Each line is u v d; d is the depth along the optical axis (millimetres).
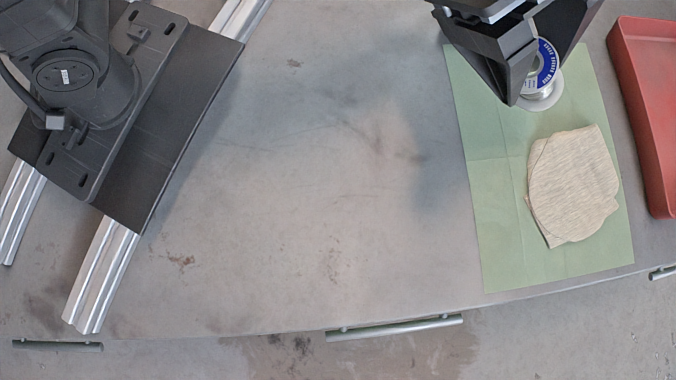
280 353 1193
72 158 369
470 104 425
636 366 1167
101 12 275
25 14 202
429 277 395
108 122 368
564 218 397
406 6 447
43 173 367
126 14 397
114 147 372
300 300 392
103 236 372
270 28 442
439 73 432
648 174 398
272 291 394
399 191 410
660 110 423
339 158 416
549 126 421
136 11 401
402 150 417
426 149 417
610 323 1197
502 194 408
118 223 379
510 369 1179
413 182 411
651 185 394
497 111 424
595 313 1204
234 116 424
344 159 416
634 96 403
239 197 409
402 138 419
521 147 417
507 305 1214
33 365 1172
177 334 386
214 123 423
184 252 400
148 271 396
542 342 1192
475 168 413
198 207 408
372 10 445
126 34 392
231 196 409
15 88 283
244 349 1195
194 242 402
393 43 438
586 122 422
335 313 390
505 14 232
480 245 400
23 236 402
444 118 423
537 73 312
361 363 1188
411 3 447
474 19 254
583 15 253
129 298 391
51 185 412
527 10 231
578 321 1201
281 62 434
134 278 395
